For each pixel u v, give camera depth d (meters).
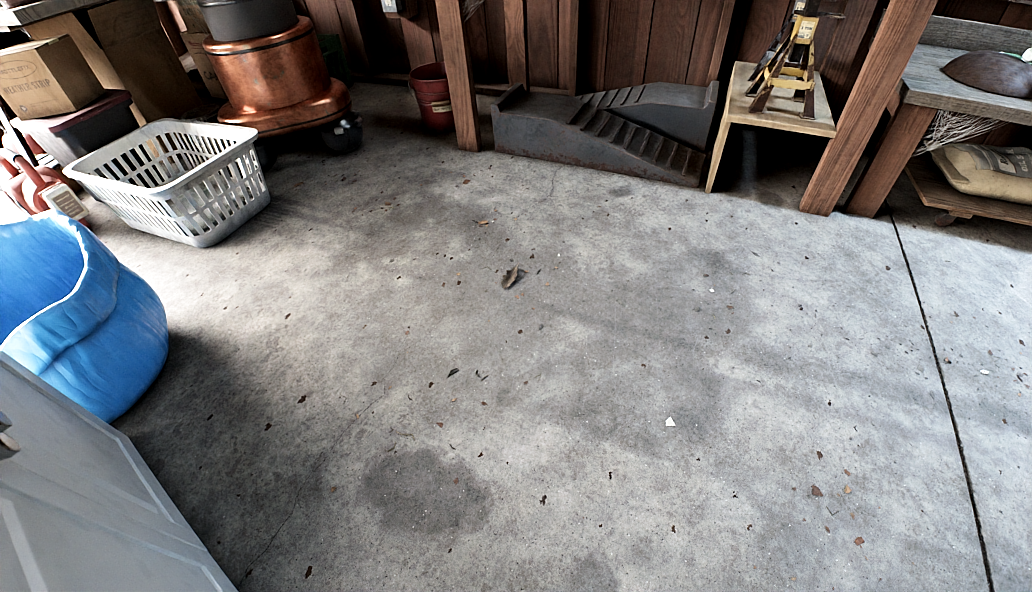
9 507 0.354
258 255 1.291
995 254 1.158
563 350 0.990
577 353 0.982
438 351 1.002
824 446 0.793
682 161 1.522
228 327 1.081
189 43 2.158
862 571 0.638
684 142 1.642
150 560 0.504
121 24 1.471
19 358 0.692
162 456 0.828
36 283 0.932
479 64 2.135
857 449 0.784
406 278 1.187
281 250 1.304
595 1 1.733
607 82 1.947
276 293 1.166
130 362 0.862
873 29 1.419
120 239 1.396
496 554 0.693
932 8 0.875
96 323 0.786
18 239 0.857
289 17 1.406
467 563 0.684
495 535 0.714
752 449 0.799
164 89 1.700
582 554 0.687
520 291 1.132
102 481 0.579
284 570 0.679
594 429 0.847
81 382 0.776
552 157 1.604
